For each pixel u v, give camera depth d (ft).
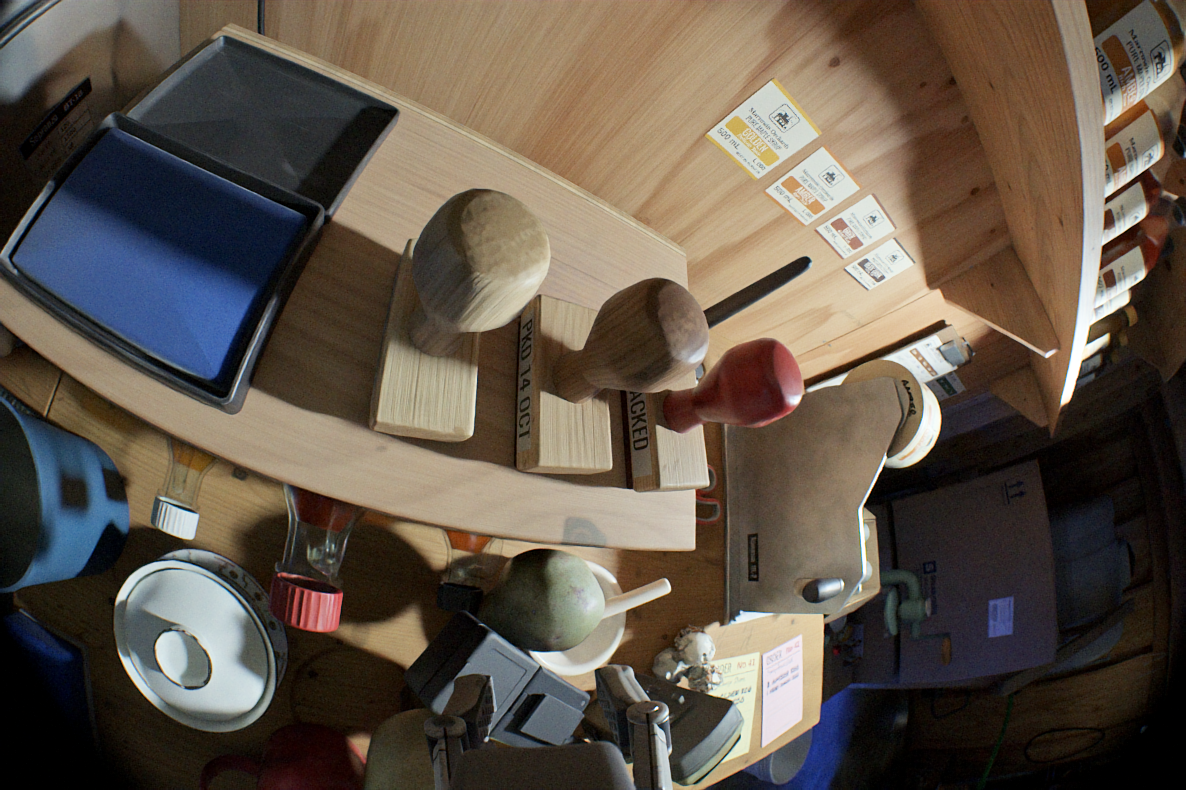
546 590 0.681
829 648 3.527
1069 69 0.244
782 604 1.183
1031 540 2.663
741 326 1.965
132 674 0.198
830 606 1.037
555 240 0.638
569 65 0.957
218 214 0.297
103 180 0.205
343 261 0.417
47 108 0.227
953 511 3.692
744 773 3.400
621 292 0.356
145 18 0.399
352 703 0.564
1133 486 4.037
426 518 0.361
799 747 3.007
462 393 0.374
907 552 3.945
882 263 1.483
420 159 0.544
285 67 0.431
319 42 0.840
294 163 0.406
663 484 0.468
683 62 0.928
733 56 0.896
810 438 1.410
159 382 0.239
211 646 0.340
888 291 1.636
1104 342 1.025
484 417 0.449
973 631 2.686
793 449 1.454
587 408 0.453
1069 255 0.574
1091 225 0.422
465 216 0.250
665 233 1.471
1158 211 0.786
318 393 0.346
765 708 1.159
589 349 0.374
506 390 0.481
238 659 0.366
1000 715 4.038
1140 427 4.240
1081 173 0.356
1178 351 0.900
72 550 0.215
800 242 1.444
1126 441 4.660
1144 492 3.555
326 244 0.411
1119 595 2.522
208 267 0.277
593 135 1.143
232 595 0.438
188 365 0.239
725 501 1.541
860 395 1.298
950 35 0.588
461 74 0.976
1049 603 2.079
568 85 1.008
